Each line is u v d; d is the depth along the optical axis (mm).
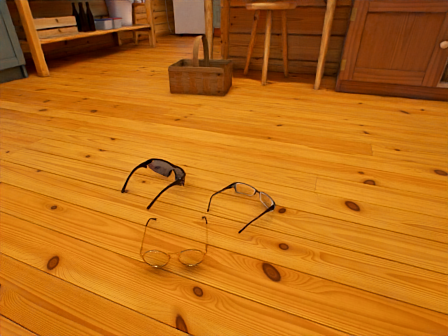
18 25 2016
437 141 1026
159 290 518
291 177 837
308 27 1838
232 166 898
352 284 520
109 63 2444
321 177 834
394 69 1414
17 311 486
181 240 625
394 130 1117
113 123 1233
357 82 1529
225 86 1550
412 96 1461
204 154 969
